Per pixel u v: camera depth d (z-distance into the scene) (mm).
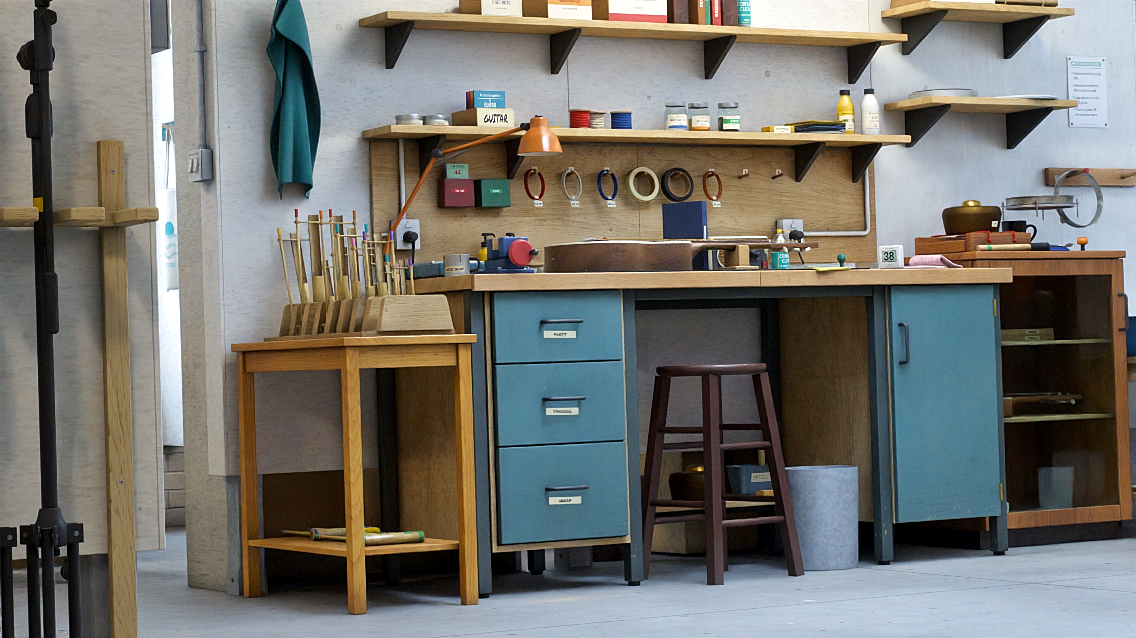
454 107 7495
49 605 3928
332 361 6571
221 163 7126
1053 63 8633
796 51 8109
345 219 7309
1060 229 8625
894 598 6448
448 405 7023
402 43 7307
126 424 4131
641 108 7815
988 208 8058
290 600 6933
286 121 7155
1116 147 8760
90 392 4125
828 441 7754
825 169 8126
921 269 7501
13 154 4074
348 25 7333
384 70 7386
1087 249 8682
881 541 7463
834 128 7974
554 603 6604
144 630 6242
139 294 4172
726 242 7409
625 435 7009
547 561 8011
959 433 7581
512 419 6834
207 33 7152
